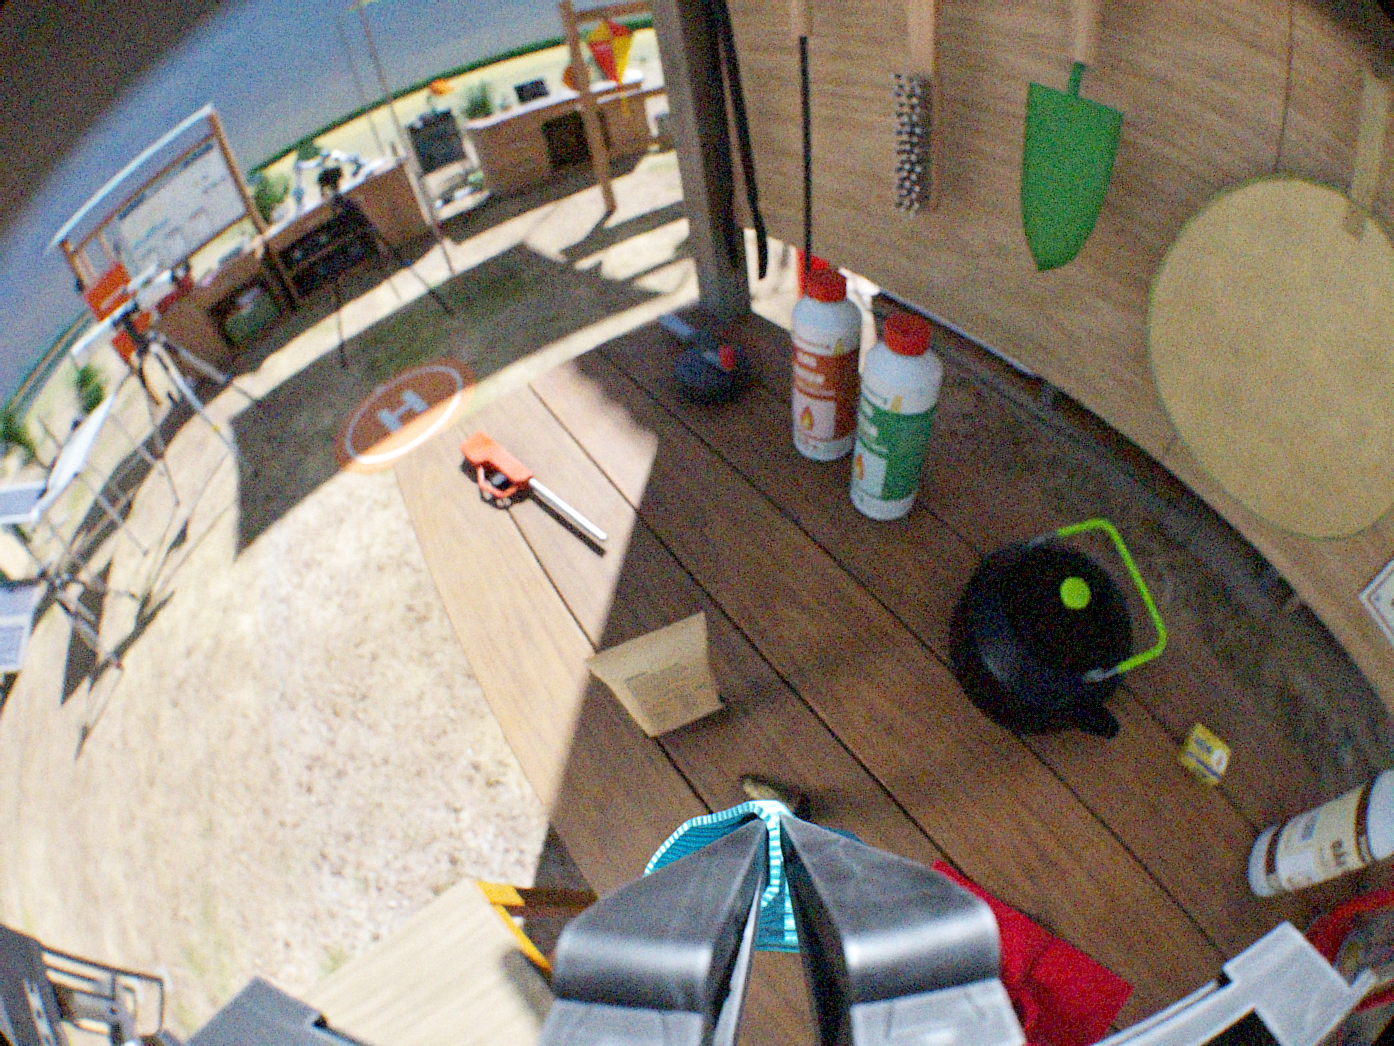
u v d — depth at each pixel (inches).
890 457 19.32
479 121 151.67
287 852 43.73
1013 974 10.39
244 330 134.25
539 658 20.50
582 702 19.17
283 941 36.43
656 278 105.72
